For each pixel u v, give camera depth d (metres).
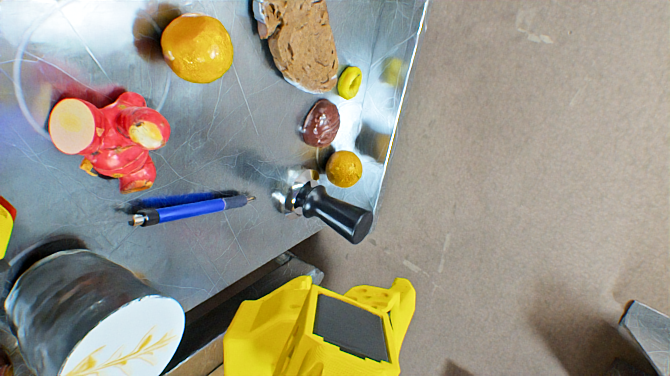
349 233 0.469
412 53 0.504
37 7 0.240
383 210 0.642
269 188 0.477
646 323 0.479
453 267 0.604
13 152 0.260
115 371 0.276
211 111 0.368
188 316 1.067
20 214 0.278
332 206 0.486
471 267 0.588
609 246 0.483
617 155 0.453
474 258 0.581
